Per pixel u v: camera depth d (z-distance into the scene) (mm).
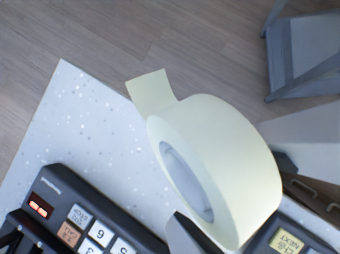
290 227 234
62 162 313
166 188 285
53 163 299
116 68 1250
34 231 271
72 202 272
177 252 51
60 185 274
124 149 294
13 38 1376
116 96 292
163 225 288
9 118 1411
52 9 1313
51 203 278
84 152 306
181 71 1178
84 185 294
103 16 1250
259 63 1098
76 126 306
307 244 232
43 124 317
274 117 1097
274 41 942
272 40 943
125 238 260
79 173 309
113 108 294
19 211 285
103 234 259
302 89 929
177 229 58
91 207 267
